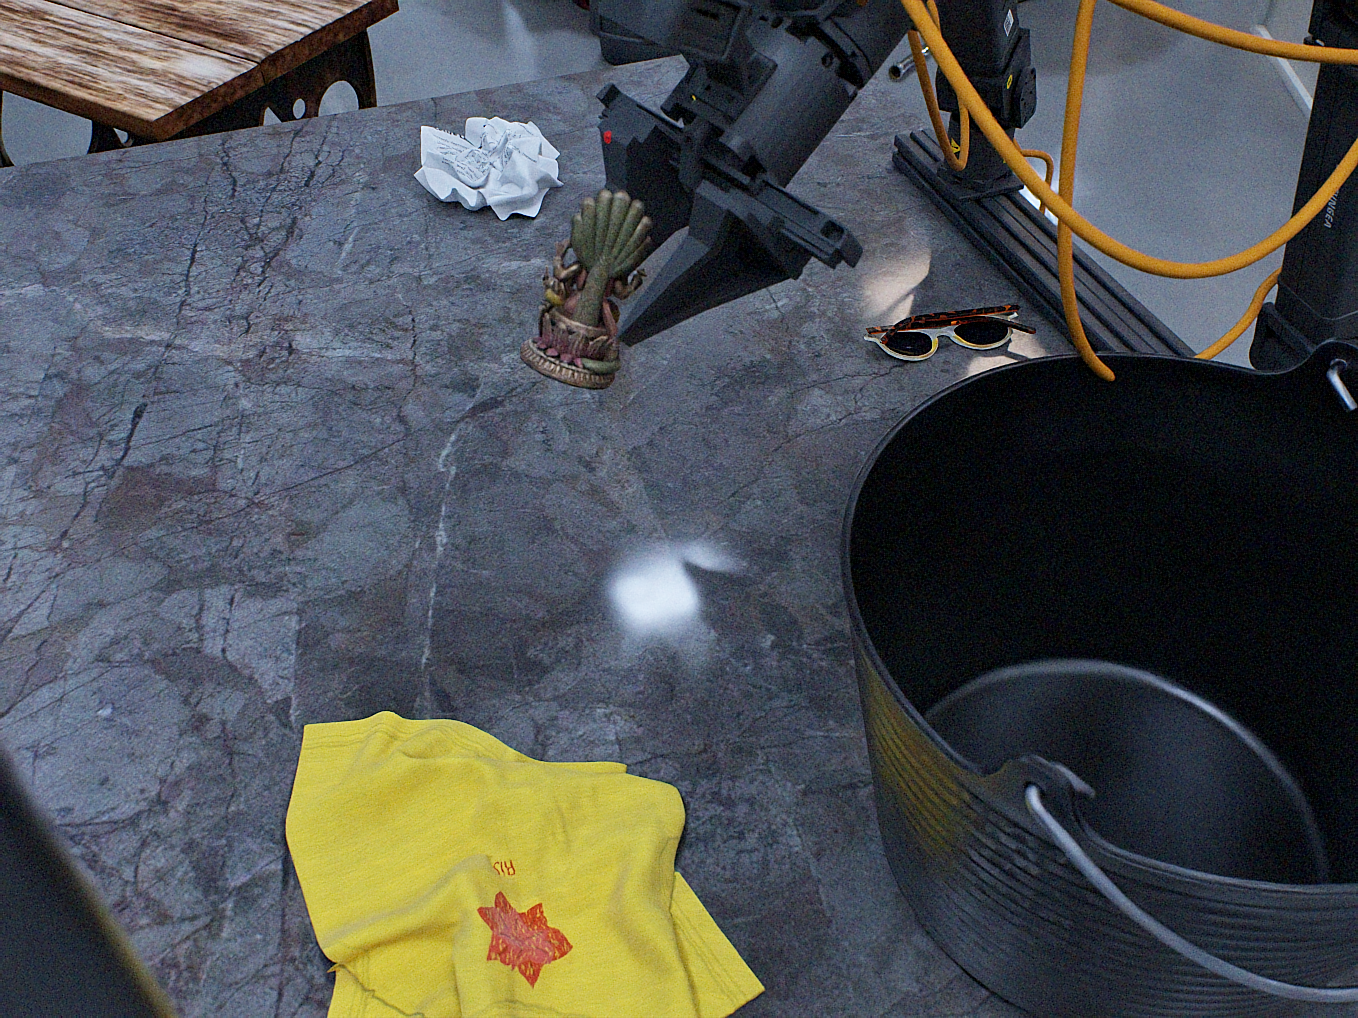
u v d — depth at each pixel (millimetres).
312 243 1228
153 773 787
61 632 873
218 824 759
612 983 677
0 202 1294
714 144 574
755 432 1010
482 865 707
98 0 1609
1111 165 2745
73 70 1471
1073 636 815
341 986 675
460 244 1221
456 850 738
